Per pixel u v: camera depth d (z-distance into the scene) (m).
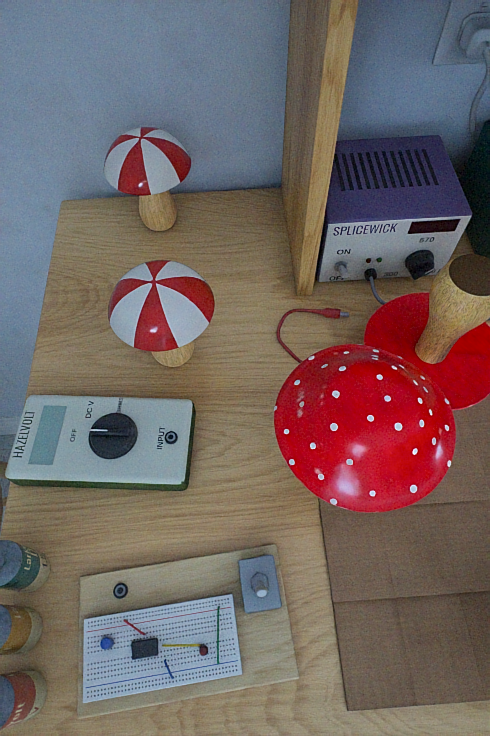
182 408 0.459
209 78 0.536
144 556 0.422
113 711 0.359
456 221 0.489
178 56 0.514
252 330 0.537
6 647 0.346
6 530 0.435
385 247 0.517
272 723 0.362
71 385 0.507
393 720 0.362
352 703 0.363
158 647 0.371
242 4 0.476
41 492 0.451
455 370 0.463
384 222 0.485
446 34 0.508
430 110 0.587
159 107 0.562
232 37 0.501
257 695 0.371
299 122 0.454
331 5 0.301
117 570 0.408
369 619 0.391
